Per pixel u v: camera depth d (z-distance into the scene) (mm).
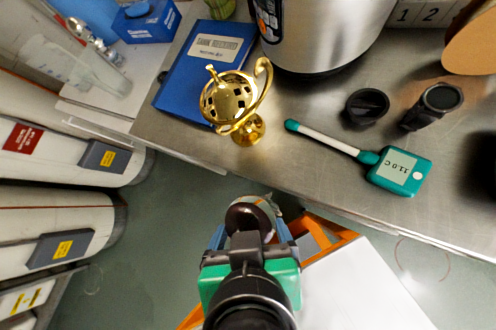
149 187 1510
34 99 819
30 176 909
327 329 231
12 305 1177
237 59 390
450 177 252
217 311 89
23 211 915
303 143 323
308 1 205
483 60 249
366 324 221
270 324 81
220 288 99
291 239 161
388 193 268
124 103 570
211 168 1047
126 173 1313
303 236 801
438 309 847
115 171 1170
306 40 253
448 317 831
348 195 283
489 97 261
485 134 252
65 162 955
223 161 361
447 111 219
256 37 412
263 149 343
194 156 385
